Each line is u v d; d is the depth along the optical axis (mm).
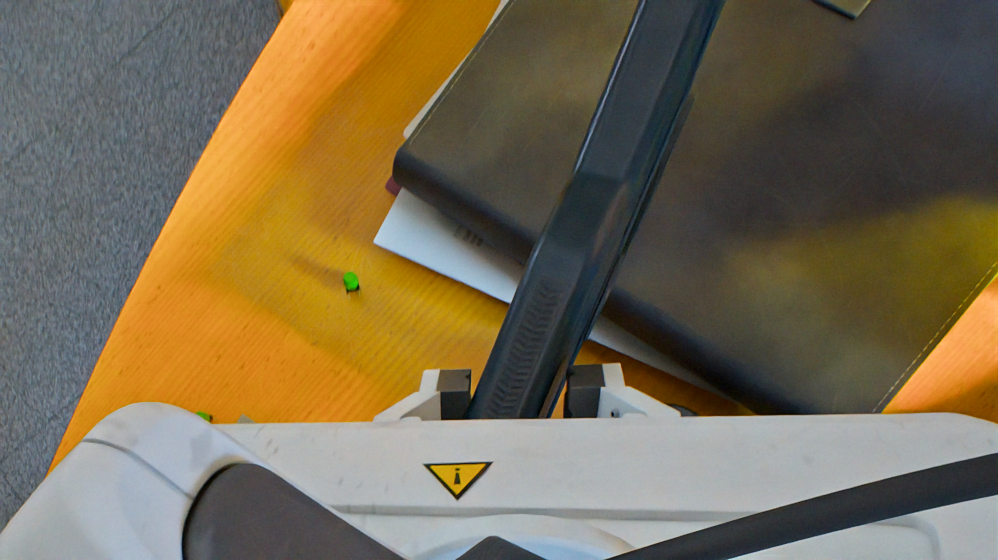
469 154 424
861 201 379
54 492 59
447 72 500
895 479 74
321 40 521
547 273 194
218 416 526
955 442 140
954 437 141
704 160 397
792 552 128
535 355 197
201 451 67
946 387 428
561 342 196
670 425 159
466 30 499
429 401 204
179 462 64
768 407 393
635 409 183
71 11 1414
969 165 370
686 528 137
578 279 192
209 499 63
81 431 549
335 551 70
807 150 386
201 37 1352
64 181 1401
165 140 1359
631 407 184
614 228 194
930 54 376
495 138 421
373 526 152
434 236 471
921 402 430
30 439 1393
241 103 532
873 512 74
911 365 372
